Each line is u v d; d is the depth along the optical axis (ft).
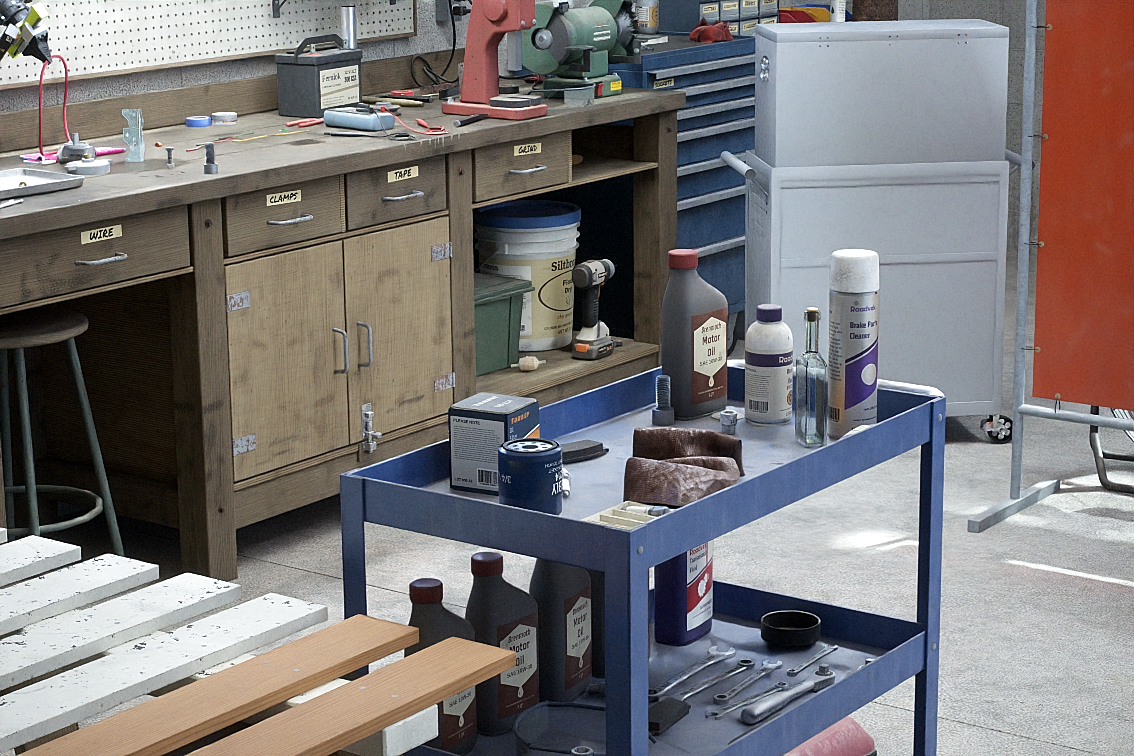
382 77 21.465
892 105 20.254
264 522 19.005
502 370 20.878
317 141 18.476
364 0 21.232
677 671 10.797
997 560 17.877
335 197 17.964
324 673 8.572
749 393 10.809
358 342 18.402
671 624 11.093
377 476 9.652
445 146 18.771
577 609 10.381
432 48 22.204
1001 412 22.141
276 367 17.691
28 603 9.307
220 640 8.875
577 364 21.057
